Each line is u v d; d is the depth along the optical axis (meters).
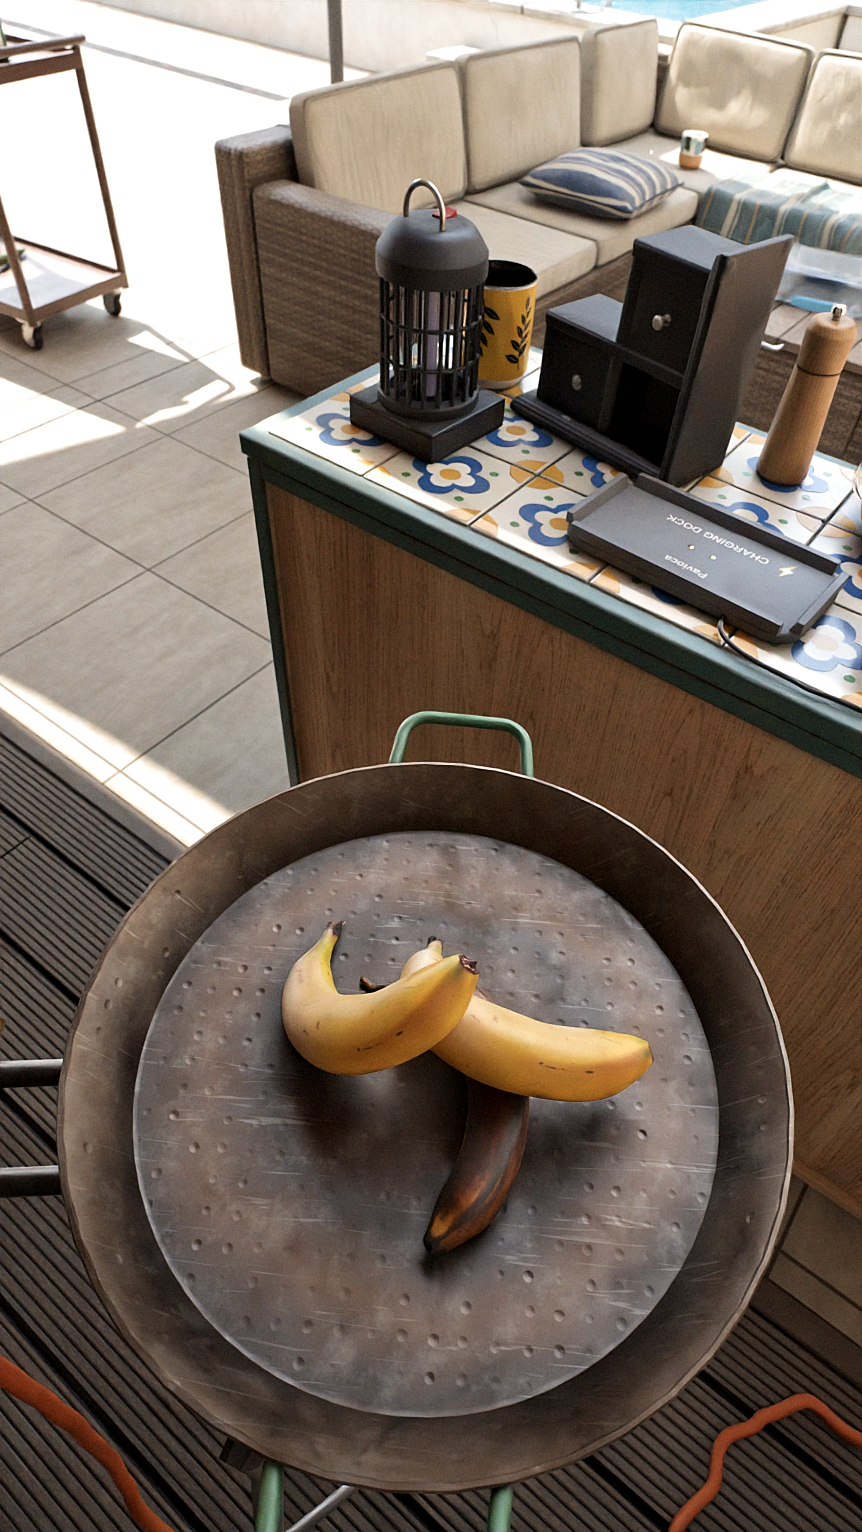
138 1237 0.464
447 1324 0.457
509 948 0.605
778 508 0.935
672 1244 0.488
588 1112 0.534
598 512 0.884
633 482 0.952
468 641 0.970
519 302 0.999
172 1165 0.500
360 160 2.442
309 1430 0.404
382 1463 0.390
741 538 0.868
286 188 2.329
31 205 3.705
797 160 3.297
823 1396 1.099
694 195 3.068
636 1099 0.541
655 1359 0.430
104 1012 0.524
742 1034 0.547
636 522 0.876
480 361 1.047
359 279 2.289
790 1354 1.126
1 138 4.293
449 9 5.190
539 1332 0.457
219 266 3.385
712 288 0.786
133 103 4.849
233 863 0.612
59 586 2.054
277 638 1.184
